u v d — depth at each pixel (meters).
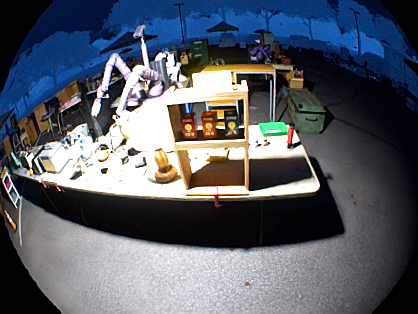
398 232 1.002
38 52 15.765
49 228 1.499
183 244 1.505
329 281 0.985
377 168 1.889
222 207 1.821
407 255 0.610
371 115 3.230
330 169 2.054
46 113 4.281
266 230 1.545
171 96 0.707
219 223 1.668
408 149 2.034
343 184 1.817
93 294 0.951
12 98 12.557
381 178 1.726
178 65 3.428
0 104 9.213
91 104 6.053
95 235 1.546
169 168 1.138
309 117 2.622
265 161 1.176
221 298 1.066
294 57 10.564
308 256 1.246
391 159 1.957
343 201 1.626
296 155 1.190
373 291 0.628
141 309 0.945
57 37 16.877
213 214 1.761
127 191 1.058
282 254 1.320
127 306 0.944
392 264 0.729
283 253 1.326
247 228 1.591
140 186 1.089
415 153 1.878
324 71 7.009
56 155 1.194
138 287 1.127
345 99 4.025
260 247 1.413
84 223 1.666
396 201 1.345
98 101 1.484
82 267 1.181
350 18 20.767
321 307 0.800
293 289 1.031
